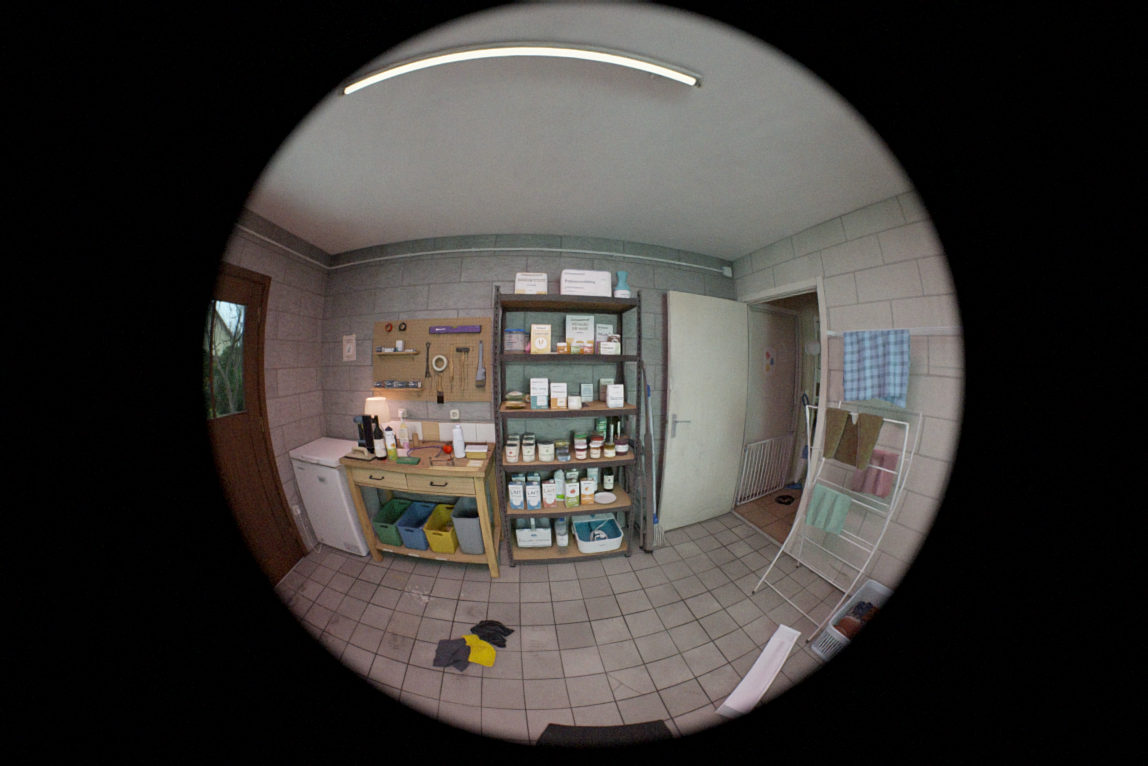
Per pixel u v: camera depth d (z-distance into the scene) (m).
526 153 0.997
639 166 1.102
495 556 1.485
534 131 0.843
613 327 2.107
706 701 0.443
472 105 0.625
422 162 0.909
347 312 1.693
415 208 1.326
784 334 2.498
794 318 2.528
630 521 1.759
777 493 2.439
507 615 1.137
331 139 0.478
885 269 0.797
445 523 1.809
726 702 0.361
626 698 0.561
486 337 1.912
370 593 0.970
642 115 0.734
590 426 2.111
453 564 1.537
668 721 0.372
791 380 2.548
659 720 0.388
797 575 1.149
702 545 1.816
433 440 1.878
